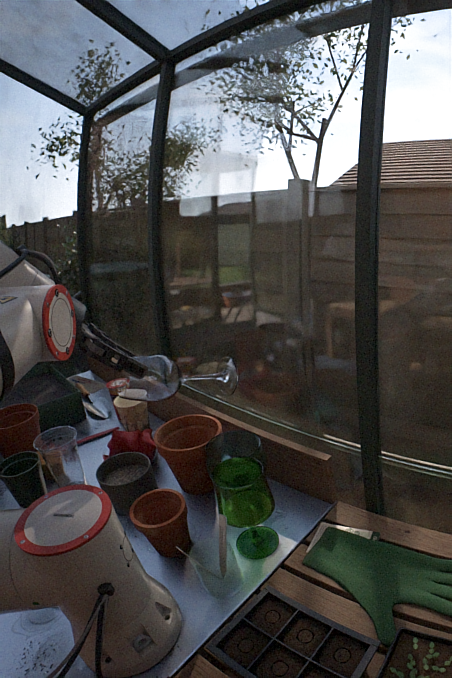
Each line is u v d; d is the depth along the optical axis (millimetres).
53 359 215
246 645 238
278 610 297
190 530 426
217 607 304
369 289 516
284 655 238
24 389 574
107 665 156
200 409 653
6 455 353
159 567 332
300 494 582
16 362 155
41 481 347
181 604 287
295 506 547
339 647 264
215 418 603
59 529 179
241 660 217
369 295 518
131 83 686
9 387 143
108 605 181
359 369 538
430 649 273
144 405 634
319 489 571
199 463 506
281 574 392
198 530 431
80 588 164
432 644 279
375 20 463
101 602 170
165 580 314
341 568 421
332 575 405
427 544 494
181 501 407
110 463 449
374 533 507
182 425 578
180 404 680
